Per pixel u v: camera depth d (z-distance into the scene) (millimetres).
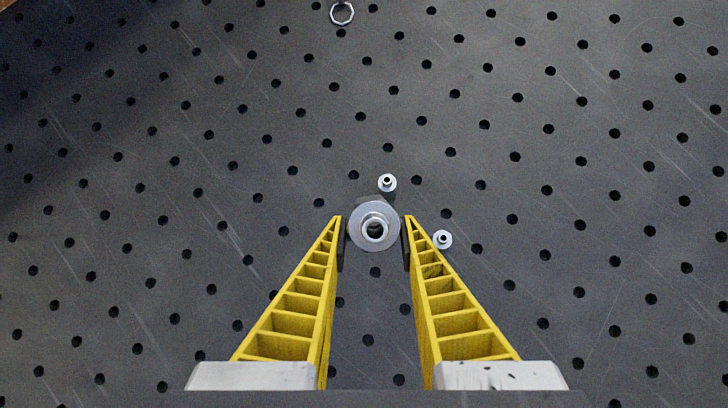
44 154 573
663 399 464
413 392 78
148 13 604
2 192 567
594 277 494
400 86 556
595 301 488
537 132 531
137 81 585
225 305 517
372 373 490
